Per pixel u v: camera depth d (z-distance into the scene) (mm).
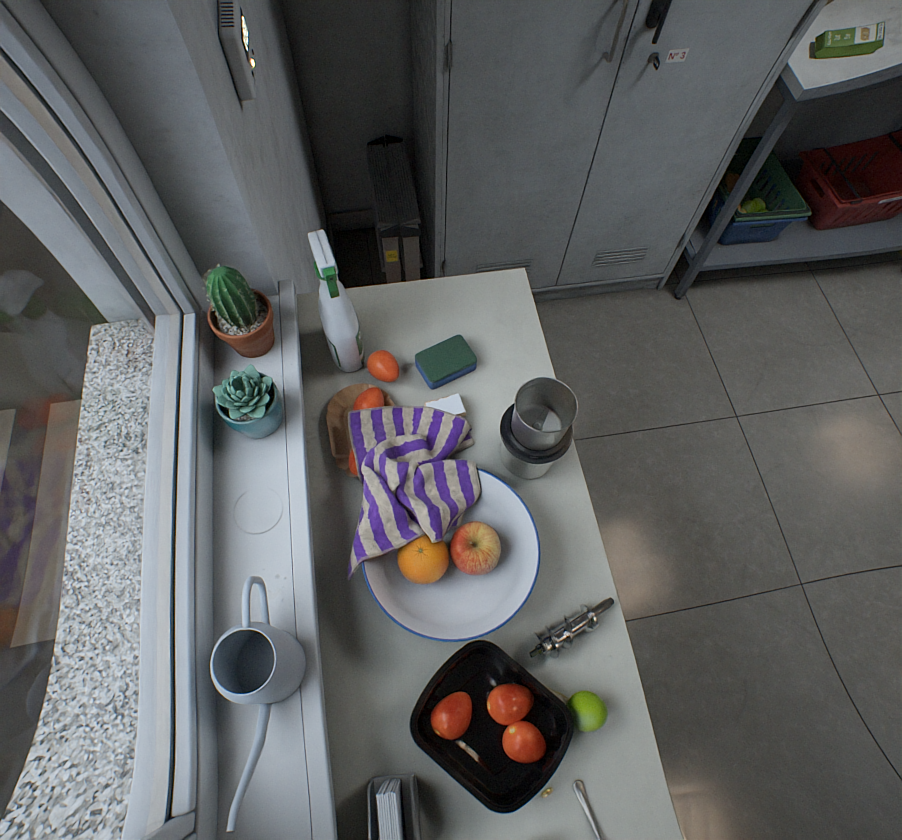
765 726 1575
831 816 1501
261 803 620
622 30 1261
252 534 753
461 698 749
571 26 1236
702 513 1847
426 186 1816
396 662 805
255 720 657
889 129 2334
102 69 567
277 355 873
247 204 771
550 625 831
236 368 861
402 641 817
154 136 635
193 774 574
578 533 891
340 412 967
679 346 2125
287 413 830
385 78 1783
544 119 1453
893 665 1657
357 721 771
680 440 1958
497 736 766
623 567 1767
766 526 1832
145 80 579
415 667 803
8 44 488
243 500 773
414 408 949
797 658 1655
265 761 638
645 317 2178
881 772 1549
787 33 1350
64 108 525
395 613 768
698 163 1664
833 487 1895
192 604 652
